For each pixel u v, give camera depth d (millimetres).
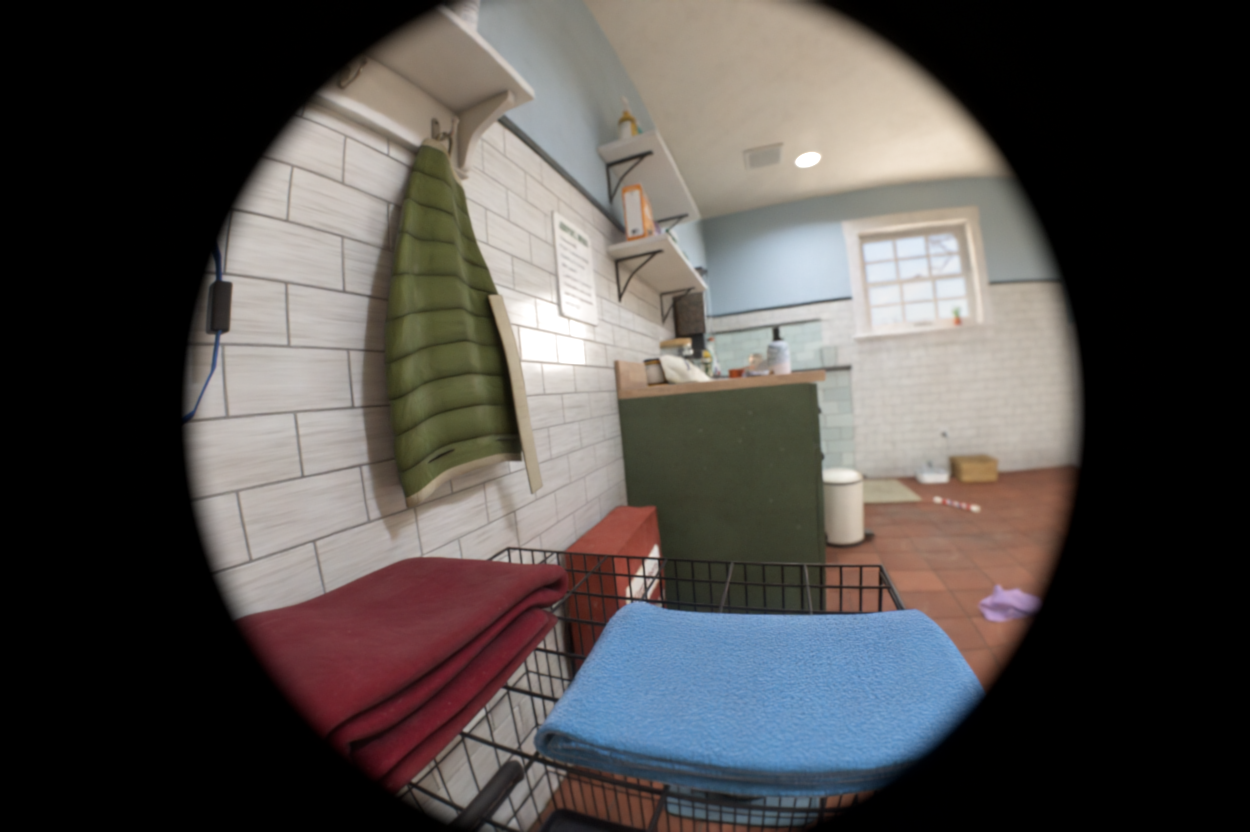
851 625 341
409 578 412
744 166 2648
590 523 1071
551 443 917
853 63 1624
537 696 323
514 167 841
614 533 964
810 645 323
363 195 496
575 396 1042
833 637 329
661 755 228
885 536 2017
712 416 1207
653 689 295
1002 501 2207
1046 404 2660
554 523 904
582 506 1040
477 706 298
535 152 924
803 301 3287
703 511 1240
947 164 2553
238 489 343
